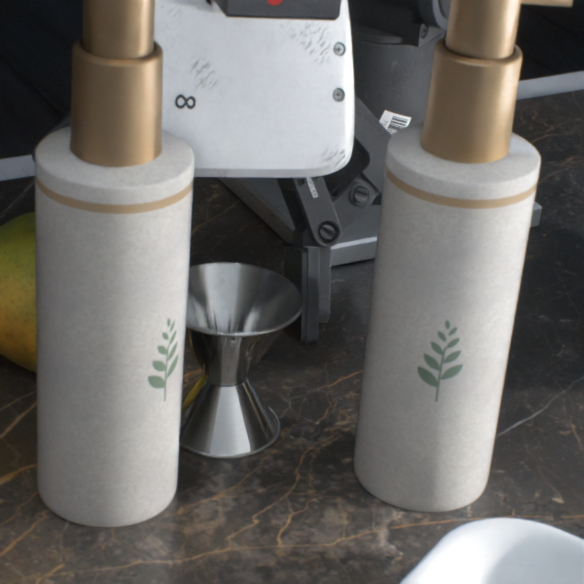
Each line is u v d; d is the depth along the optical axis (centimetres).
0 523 63.3
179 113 64.8
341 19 66.3
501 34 57.5
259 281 69.0
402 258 60.9
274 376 73.5
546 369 75.6
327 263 68.3
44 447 63.1
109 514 63.1
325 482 66.9
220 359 66.2
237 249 83.6
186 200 58.4
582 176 93.8
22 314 69.0
